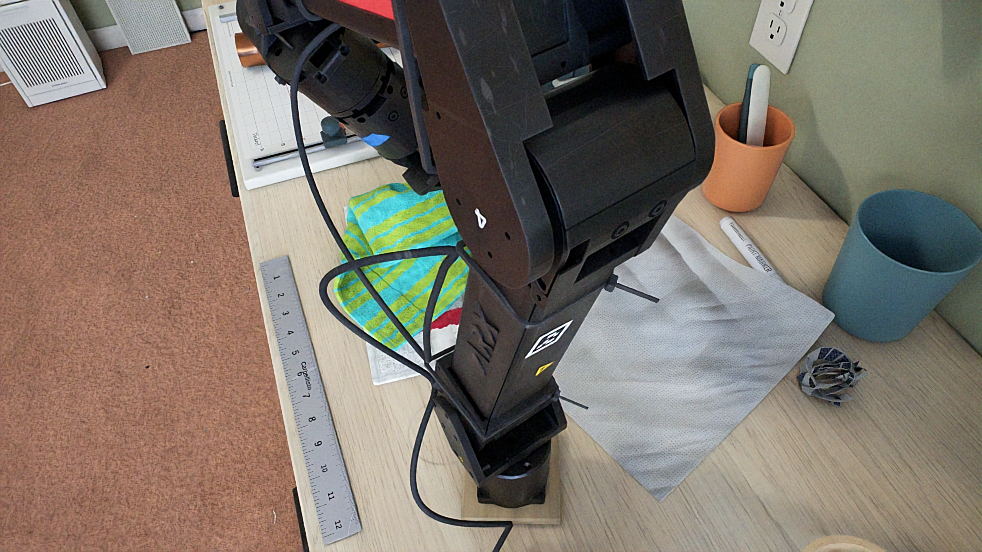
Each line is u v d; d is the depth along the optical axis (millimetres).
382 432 586
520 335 307
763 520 527
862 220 614
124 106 2432
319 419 593
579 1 239
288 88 896
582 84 233
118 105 2437
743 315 653
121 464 1538
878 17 619
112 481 1512
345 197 779
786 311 641
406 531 530
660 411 590
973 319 618
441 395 464
